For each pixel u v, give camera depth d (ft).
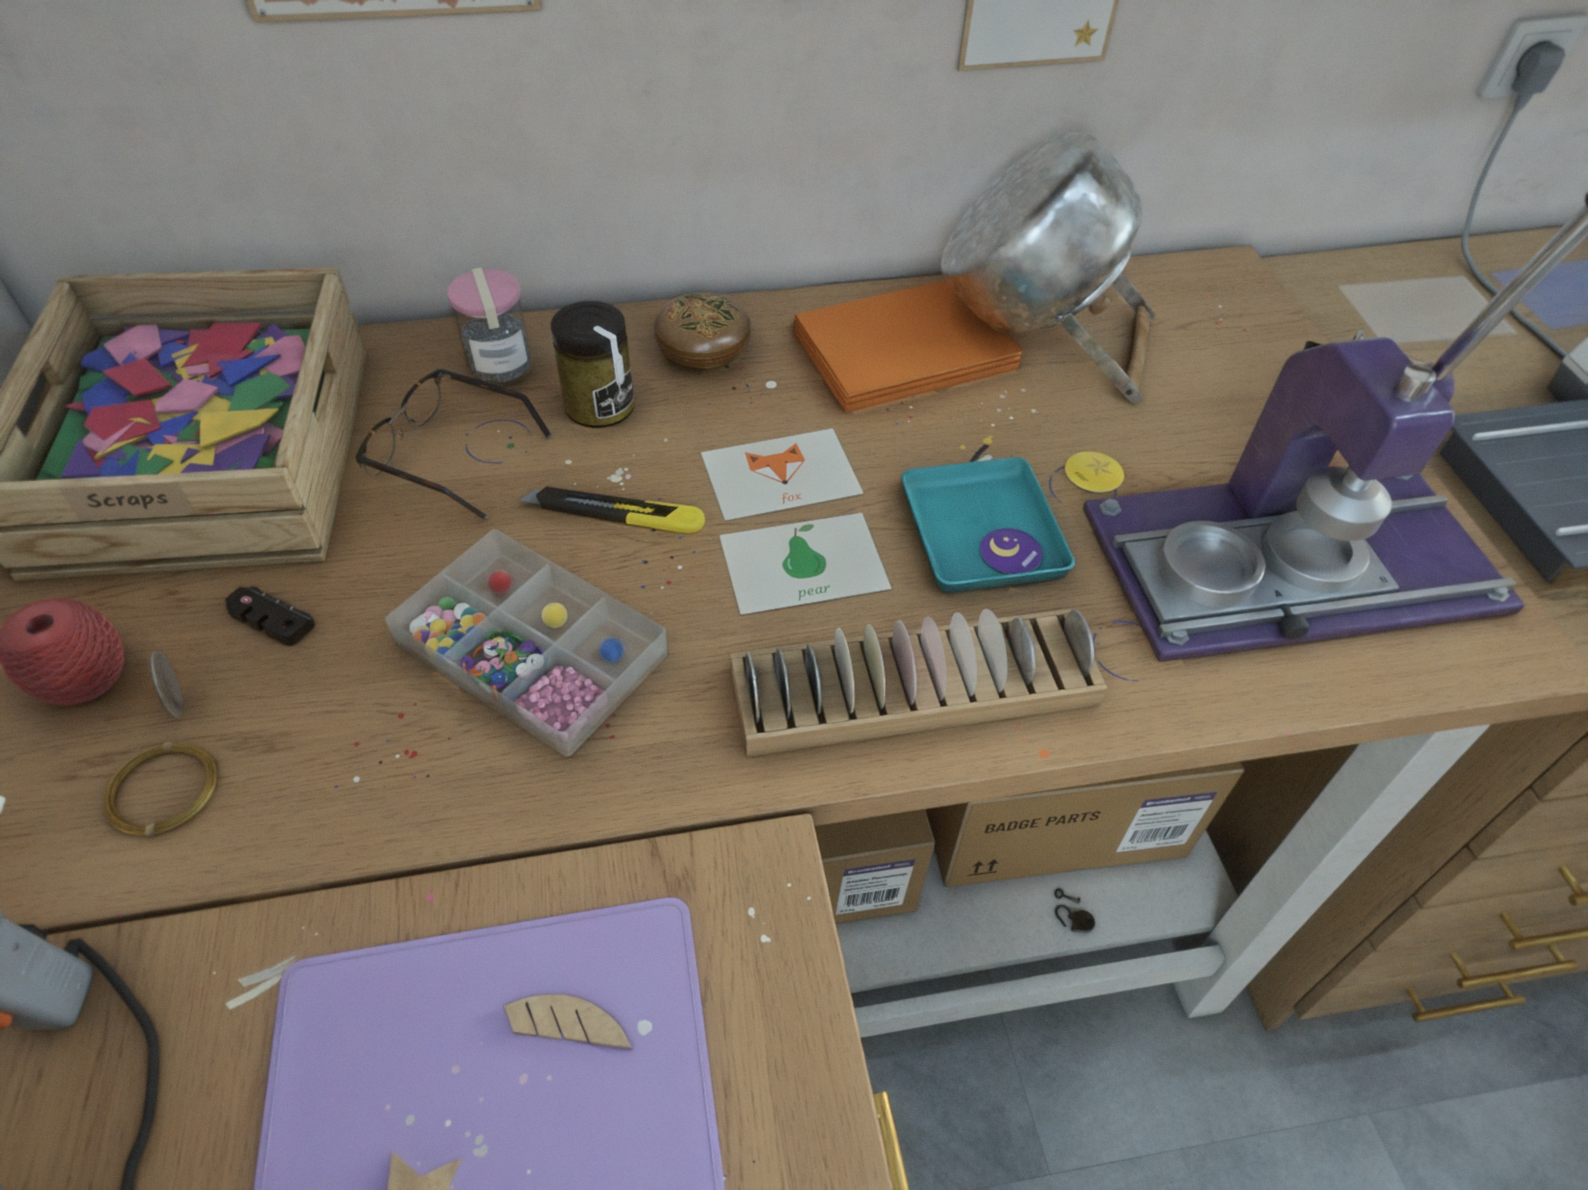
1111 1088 5.125
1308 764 4.667
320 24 3.303
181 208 3.645
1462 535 3.393
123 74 3.317
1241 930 4.708
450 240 3.893
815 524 3.421
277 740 2.882
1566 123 4.399
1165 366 3.972
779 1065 2.385
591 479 3.534
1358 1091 5.151
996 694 2.923
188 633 3.101
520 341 3.736
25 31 3.193
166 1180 2.227
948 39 3.673
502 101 3.562
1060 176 3.440
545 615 3.079
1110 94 3.931
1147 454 3.669
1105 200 3.459
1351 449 2.902
